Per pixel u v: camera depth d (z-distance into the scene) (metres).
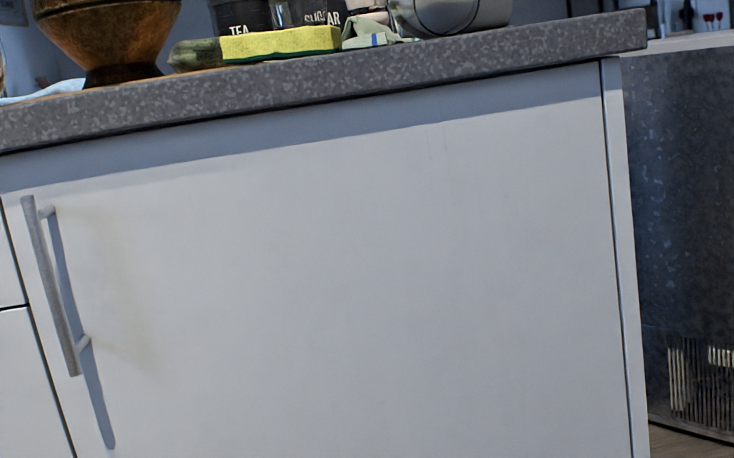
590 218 0.666
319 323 0.657
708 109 1.261
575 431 0.714
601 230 0.670
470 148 0.638
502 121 0.636
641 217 1.418
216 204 0.622
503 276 0.669
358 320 0.661
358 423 0.684
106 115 0.576
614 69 0.636
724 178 1.274
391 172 0.634
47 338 0.630
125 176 0.608
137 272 0.627
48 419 0.647
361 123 0.622
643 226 1.420
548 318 0.684
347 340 0.664
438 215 0.648
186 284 0.635
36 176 0.599
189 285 0.635
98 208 0.611
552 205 0.659
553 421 0.709
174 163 0.610
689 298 1.389
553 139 0.645
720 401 1.531
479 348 0.682
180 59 0.912
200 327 0.645
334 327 0.660
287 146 0.619
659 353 1.471
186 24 4.204
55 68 4.110
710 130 1.269
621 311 0.692
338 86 0.593
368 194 0.636
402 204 0.642
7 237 0.608
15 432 0.646
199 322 0.644
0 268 0.612
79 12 0.622
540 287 0.676
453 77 0.603
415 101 0.623
